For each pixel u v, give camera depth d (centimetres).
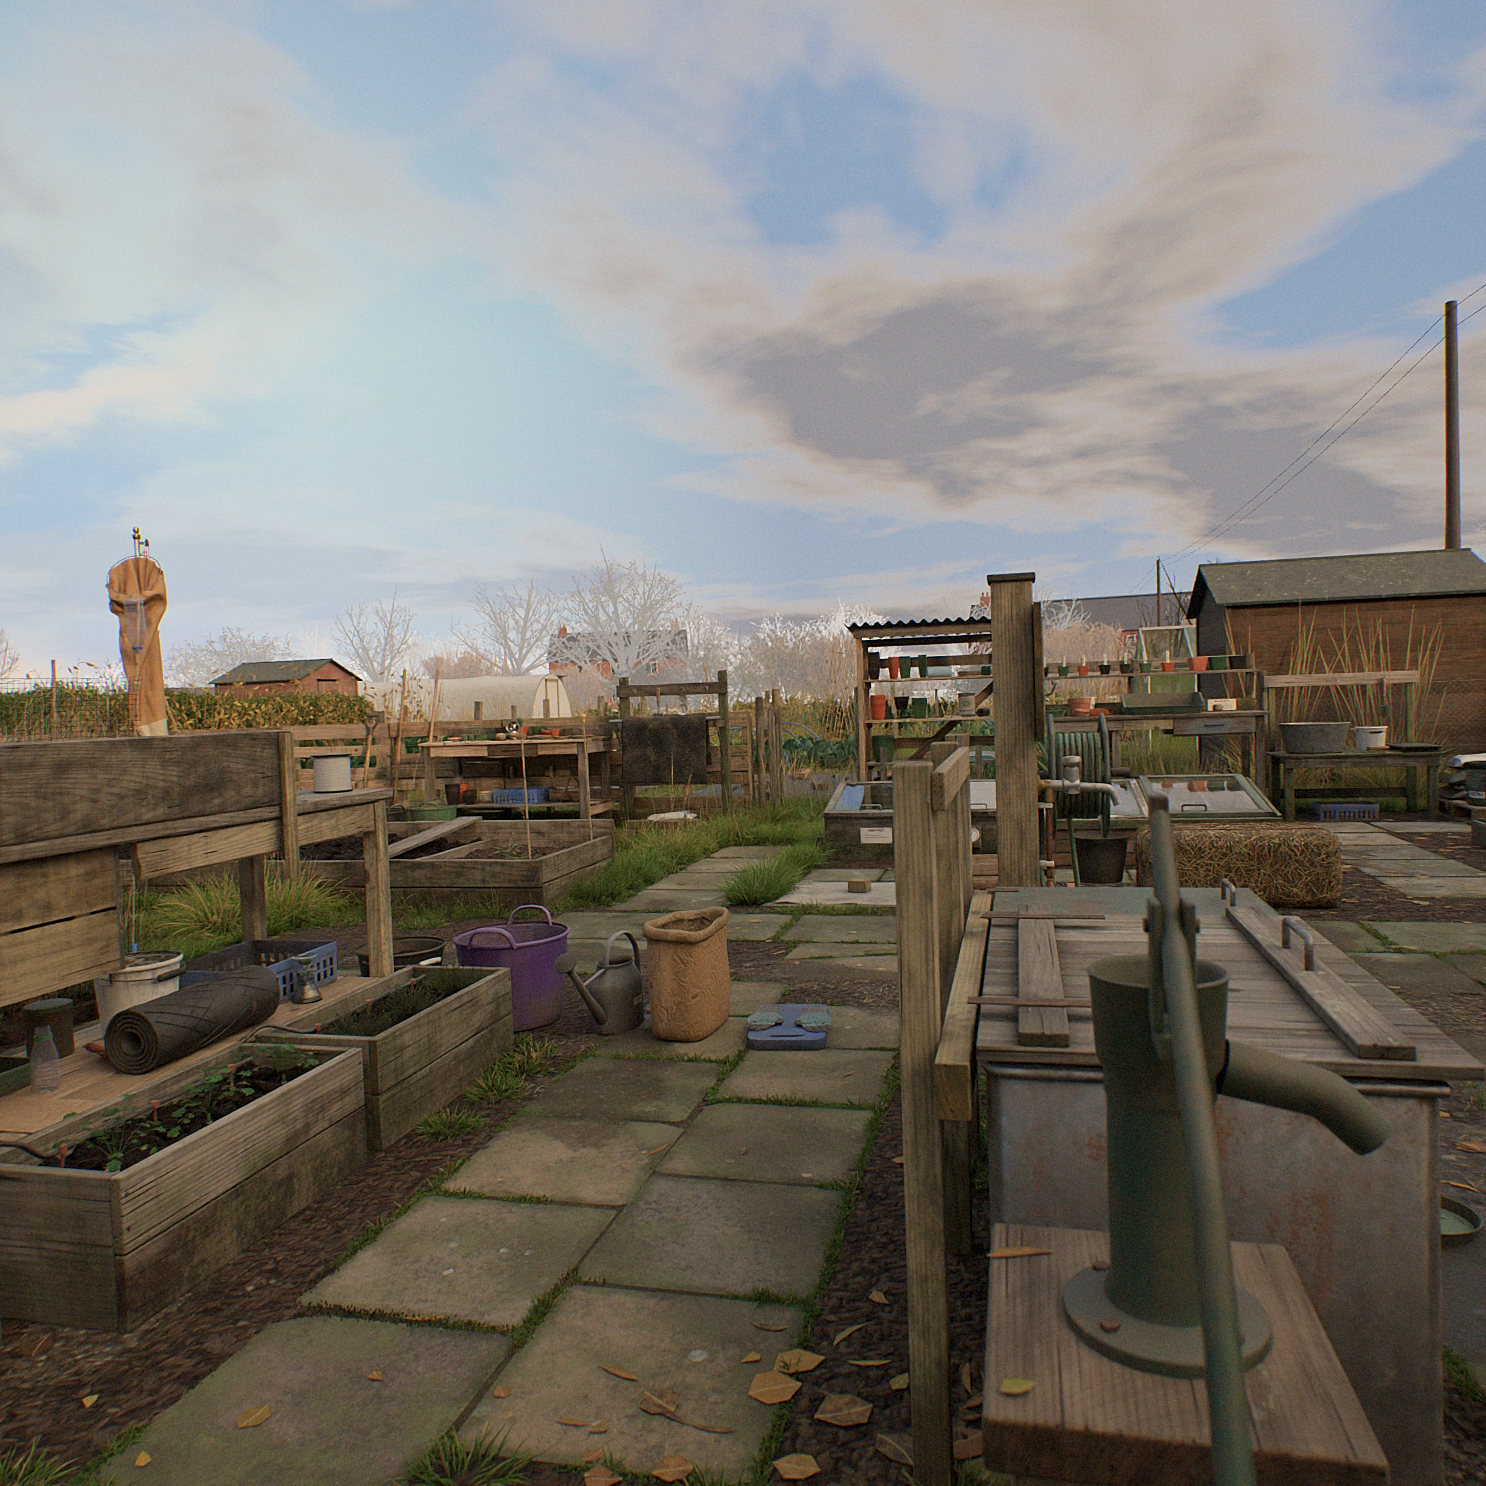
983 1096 288.0
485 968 334.3
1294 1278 101.7
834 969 428.2
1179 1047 76.7
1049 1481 85.9
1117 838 536.8
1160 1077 90.0
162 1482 152.4
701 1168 249.3
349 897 594.8
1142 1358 88.6
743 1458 153.0
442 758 1002.9
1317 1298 126.4
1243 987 155.1
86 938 238.1
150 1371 179.0
